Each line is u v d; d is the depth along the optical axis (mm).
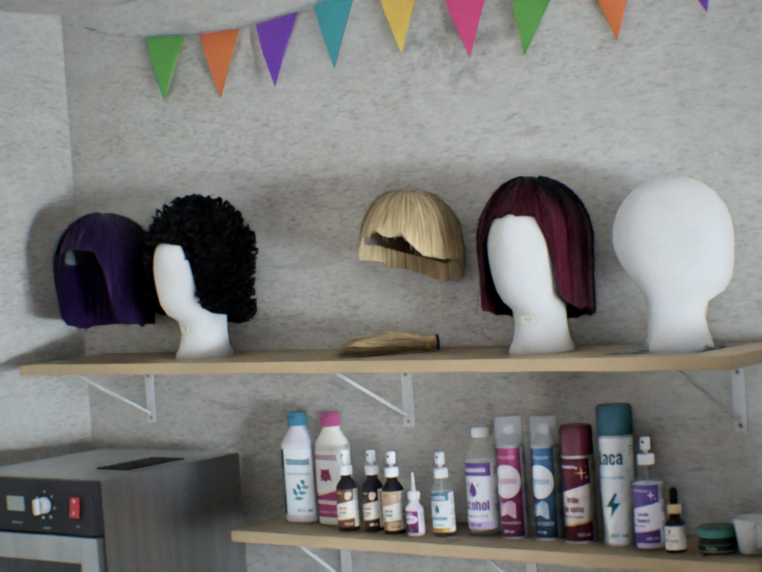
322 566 3540
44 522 3344
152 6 3728
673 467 3035
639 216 2793
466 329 3284
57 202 3877
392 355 3185
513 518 3095
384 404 3415
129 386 3847
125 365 3473
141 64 3759
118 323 3767
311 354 3367
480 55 3225
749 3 2891
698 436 3002
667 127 2999
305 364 3186
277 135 3538
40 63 3852
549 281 2945
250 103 3576
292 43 3498
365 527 3289
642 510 2907
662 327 2815
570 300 2936
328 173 3463
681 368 2718
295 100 3503
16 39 3801
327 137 3459
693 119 2968
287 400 3568
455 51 3258
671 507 2866
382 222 3107
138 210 3794
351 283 3446
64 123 3901
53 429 3845
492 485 3147
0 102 3760
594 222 3100
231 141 3615
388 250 3253
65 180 3898
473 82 3238
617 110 3057
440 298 3316
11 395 3756
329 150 3458
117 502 3302
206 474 3492
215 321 3479
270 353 3482
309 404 3533
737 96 2916
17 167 3791
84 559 3282
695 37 2956
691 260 2774
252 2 3555
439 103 3288
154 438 3810
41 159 3845
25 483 3371
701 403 2994
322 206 3478
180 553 3427
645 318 3050
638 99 3030
